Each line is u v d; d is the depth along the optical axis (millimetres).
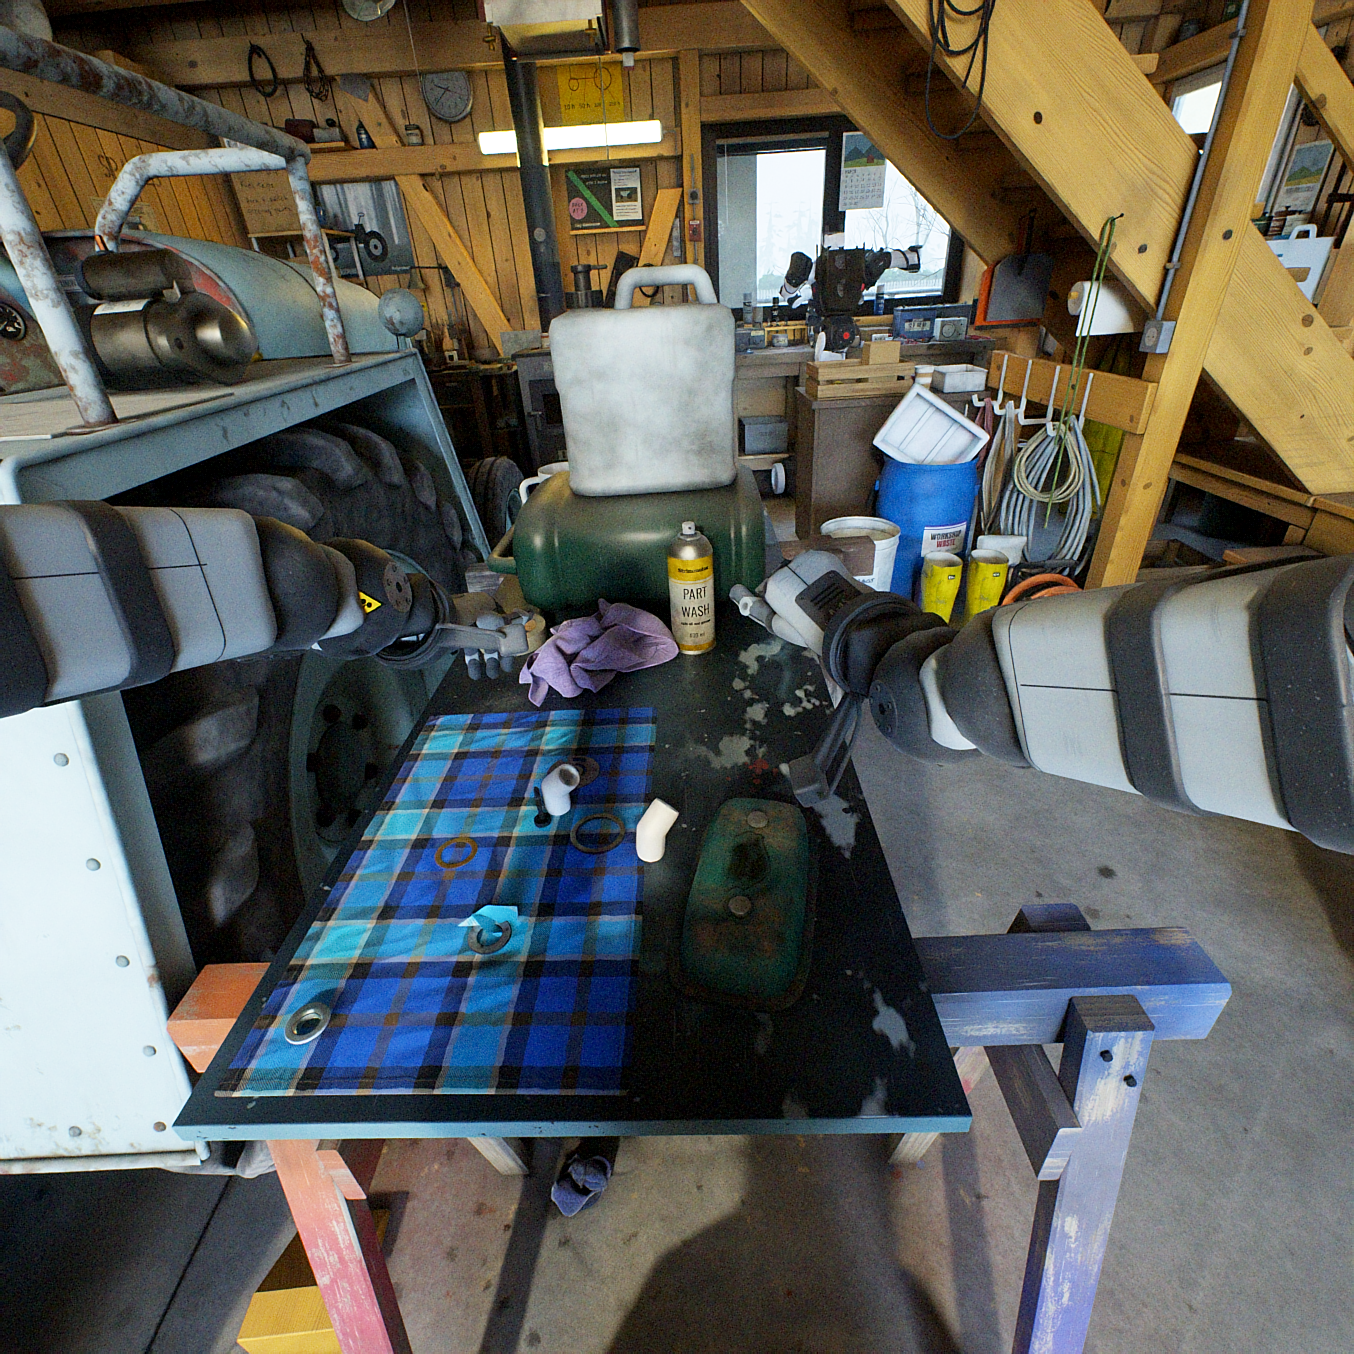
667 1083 460
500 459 2616
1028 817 1793
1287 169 3374
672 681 922
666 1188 1104
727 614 1094
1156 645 174
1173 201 1893
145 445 577
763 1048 477
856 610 386
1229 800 165
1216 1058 1234
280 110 4202
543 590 1064
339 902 614
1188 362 1989
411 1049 490
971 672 257
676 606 957
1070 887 1586
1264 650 147
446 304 4765
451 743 822
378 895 619
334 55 3972
